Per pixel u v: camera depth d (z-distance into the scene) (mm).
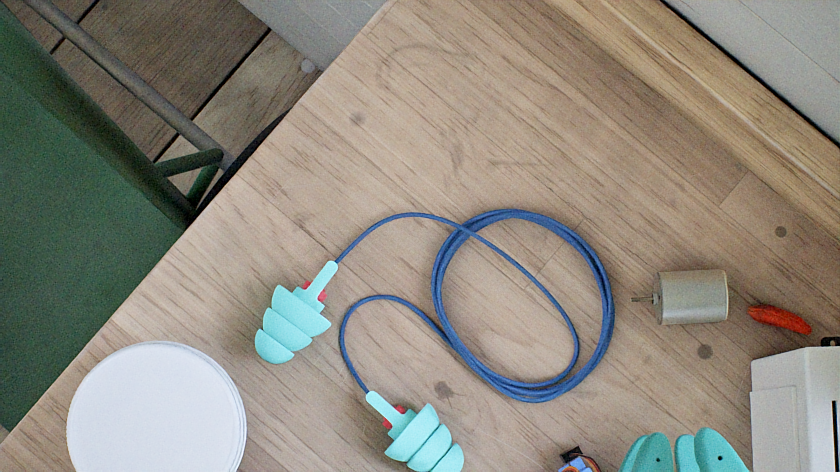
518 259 889
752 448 872
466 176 893
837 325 887
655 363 884
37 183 1789
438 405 881
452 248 878
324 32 1600
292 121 895
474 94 898
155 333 883
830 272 890
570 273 889
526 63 900
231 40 1815
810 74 779
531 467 878
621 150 896
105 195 1788
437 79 898
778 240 892
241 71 1811
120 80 1701
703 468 596
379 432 879
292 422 879
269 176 892
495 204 892
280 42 1815
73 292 1778
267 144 894
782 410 803
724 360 885
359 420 880
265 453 877
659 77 867
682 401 883
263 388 881
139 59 1811
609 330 882
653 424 881
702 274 870
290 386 881
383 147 894
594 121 897
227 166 1692
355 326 885
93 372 782
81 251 1782
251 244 888
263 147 894
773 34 770
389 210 891
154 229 1785
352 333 884
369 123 896
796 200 877
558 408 881
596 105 898
